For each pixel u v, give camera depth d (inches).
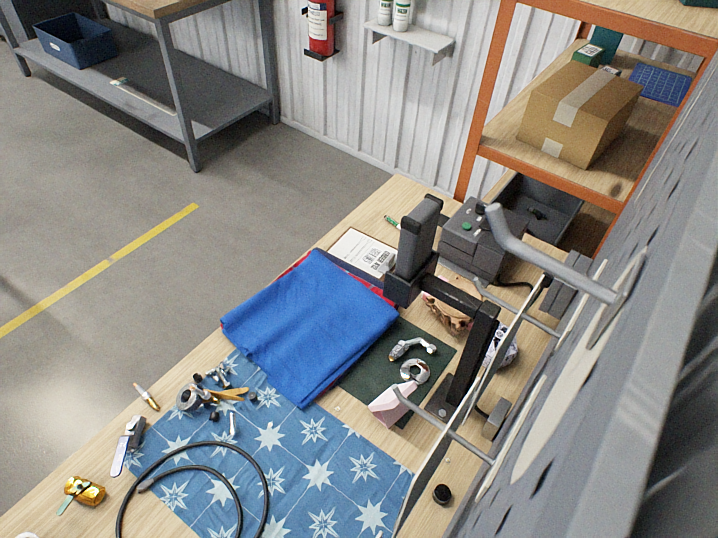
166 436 34.99
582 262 39.01
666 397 3.60
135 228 98.45
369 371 39.39
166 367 78.21
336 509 32.41
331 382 37.70
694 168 7.09
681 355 3.86
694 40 35.35
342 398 37.77
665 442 8.84
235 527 31.35
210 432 35.37
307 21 103.76
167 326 83.38
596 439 3.58
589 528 2.97
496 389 39.06
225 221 101.29
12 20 133.57
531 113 49.15
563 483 3.85
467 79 90.42
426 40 85.47
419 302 44.50
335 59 105.41
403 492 33.37
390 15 87.34
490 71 45.44
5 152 112.24
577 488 3.32
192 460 33.98
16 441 69.14
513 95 87.32
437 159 104.68
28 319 82.67
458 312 40.52
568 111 46.59
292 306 42.06
